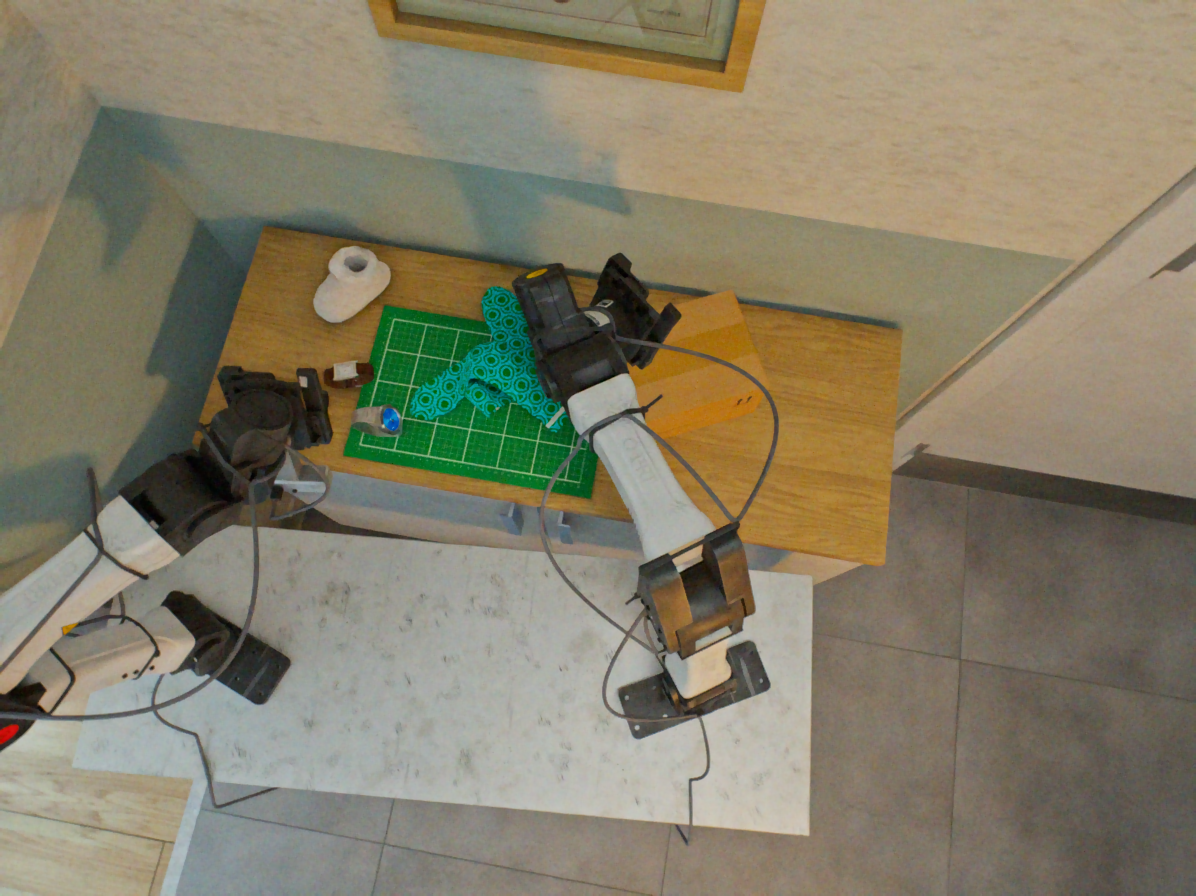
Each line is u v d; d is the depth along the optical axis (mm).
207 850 1707
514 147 973
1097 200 882
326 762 1056
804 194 962
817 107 822
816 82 790
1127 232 909
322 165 1083
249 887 1688
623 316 879
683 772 1057
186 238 1271
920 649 1837
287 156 1077
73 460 1101
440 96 907
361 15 810
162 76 960
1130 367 1227
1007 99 768
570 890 1692
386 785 1049
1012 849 1723
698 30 749
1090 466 1656
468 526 1514
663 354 1073
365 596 1116
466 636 1102
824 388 1182
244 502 835
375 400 1167
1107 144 801
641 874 1703
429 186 1086
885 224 990
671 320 880
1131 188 855
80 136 1013
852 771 1763
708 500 1133
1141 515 1899
